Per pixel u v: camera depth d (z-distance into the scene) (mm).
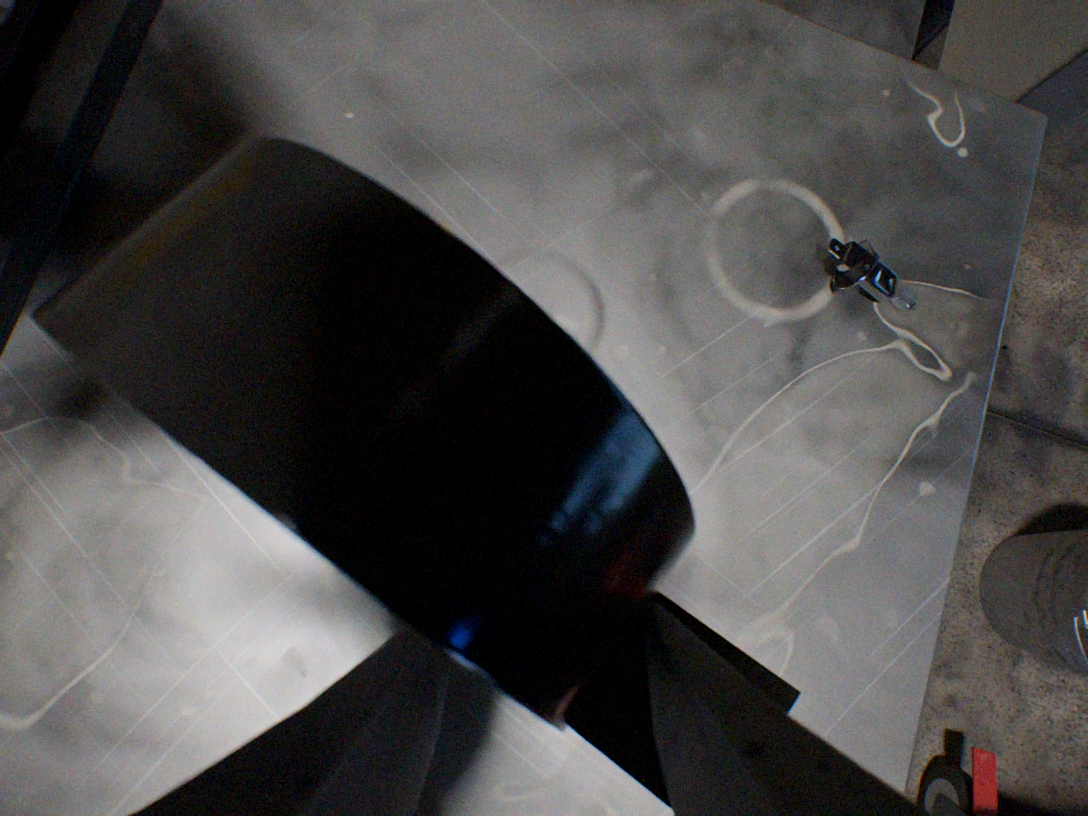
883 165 315
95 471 253
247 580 256
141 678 247
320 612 258
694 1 312
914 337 307
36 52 261
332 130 281
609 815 264
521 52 297
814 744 80
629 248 293
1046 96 441
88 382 257
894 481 297
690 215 299
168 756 245
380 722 85
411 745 98
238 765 73
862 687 284
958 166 321
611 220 293
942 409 304
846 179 312
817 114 314
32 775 239
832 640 284
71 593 248
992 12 527
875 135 316
